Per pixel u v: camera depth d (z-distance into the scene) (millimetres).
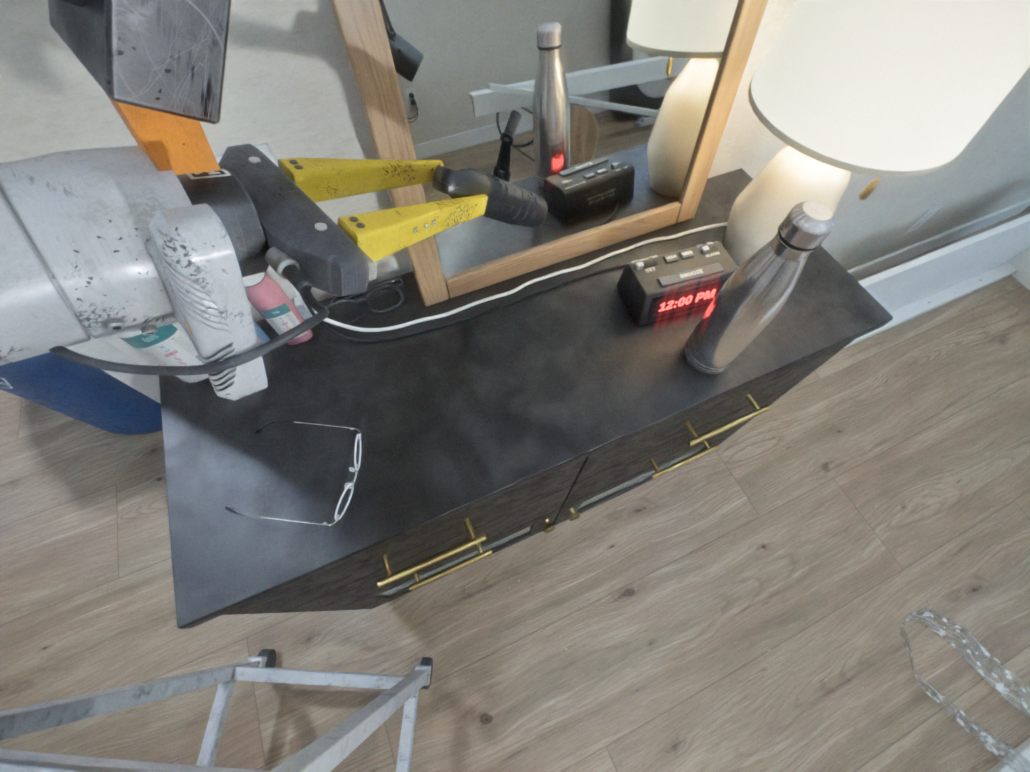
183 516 517
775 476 1377
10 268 141
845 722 1082
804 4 427
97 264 156
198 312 155
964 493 1352
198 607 472
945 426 1458
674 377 608
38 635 1159
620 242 726
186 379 586
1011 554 1268
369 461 550
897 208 1345
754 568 1251
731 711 1094
